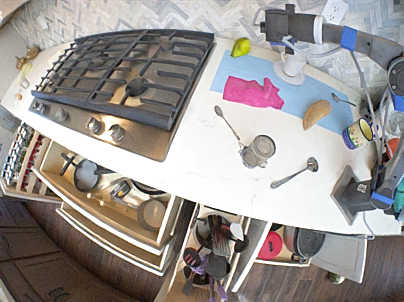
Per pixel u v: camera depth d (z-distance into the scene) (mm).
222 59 488
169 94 422
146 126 386
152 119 348
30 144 552
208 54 488
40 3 279
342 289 782
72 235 1035
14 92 539
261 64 483
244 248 394
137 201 715
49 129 400
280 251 868
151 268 676
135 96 395
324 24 142
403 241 784
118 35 500
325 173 349
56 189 526
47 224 1036
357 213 290
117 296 727
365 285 714
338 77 474
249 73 464
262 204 327
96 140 382
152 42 463
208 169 356
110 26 552
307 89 450
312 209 317
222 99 424
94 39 519
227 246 474
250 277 966
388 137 365
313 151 371
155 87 384
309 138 385
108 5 425
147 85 383
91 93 380
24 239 579
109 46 487
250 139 382
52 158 672
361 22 213
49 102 439
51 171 675
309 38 179
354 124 332
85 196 660
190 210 1169
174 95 420
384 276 669
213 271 401
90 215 497
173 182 345
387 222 270
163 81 441
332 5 230
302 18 163
